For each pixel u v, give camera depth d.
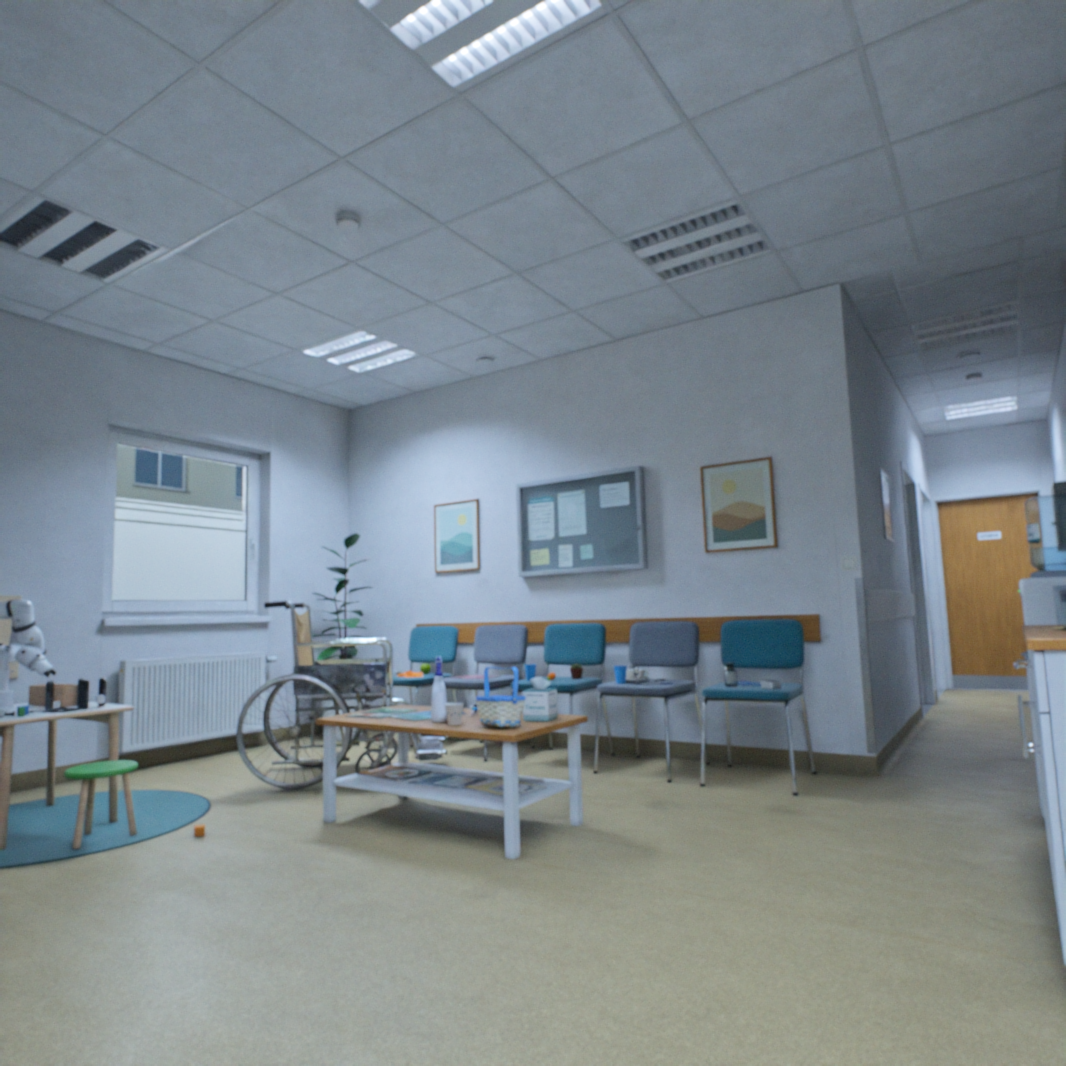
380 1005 1.666
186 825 3.206
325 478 5.981
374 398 5.943
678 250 3.655
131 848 2.901
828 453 4.031
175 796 3.740
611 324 4.559
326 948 1.965
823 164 2.975
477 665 5.111
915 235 3.567
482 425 5.419
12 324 4.154
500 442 5.313
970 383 5.994
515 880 2.431
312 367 5.178
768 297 4.229
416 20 2.281
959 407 6.731
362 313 4.291
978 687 7.479
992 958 1.805
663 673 4.477
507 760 2.688
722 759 4.231
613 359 4.836
